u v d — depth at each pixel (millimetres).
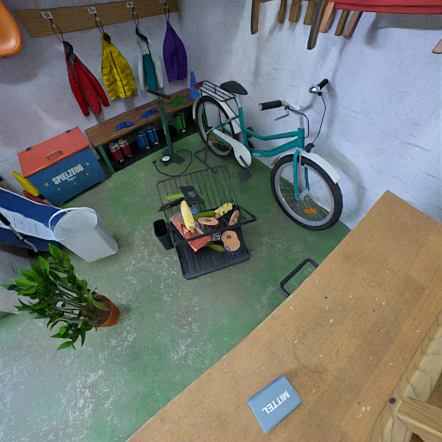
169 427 278
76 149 1381
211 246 1318
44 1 1093
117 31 1346
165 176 1716
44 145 1441
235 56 1332
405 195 972
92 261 1311
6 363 988
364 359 317
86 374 957
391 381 298
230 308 1137
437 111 727
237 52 1299
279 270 1248
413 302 363
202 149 1867
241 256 1300
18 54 1144
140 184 1677
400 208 489
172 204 1068
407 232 449
